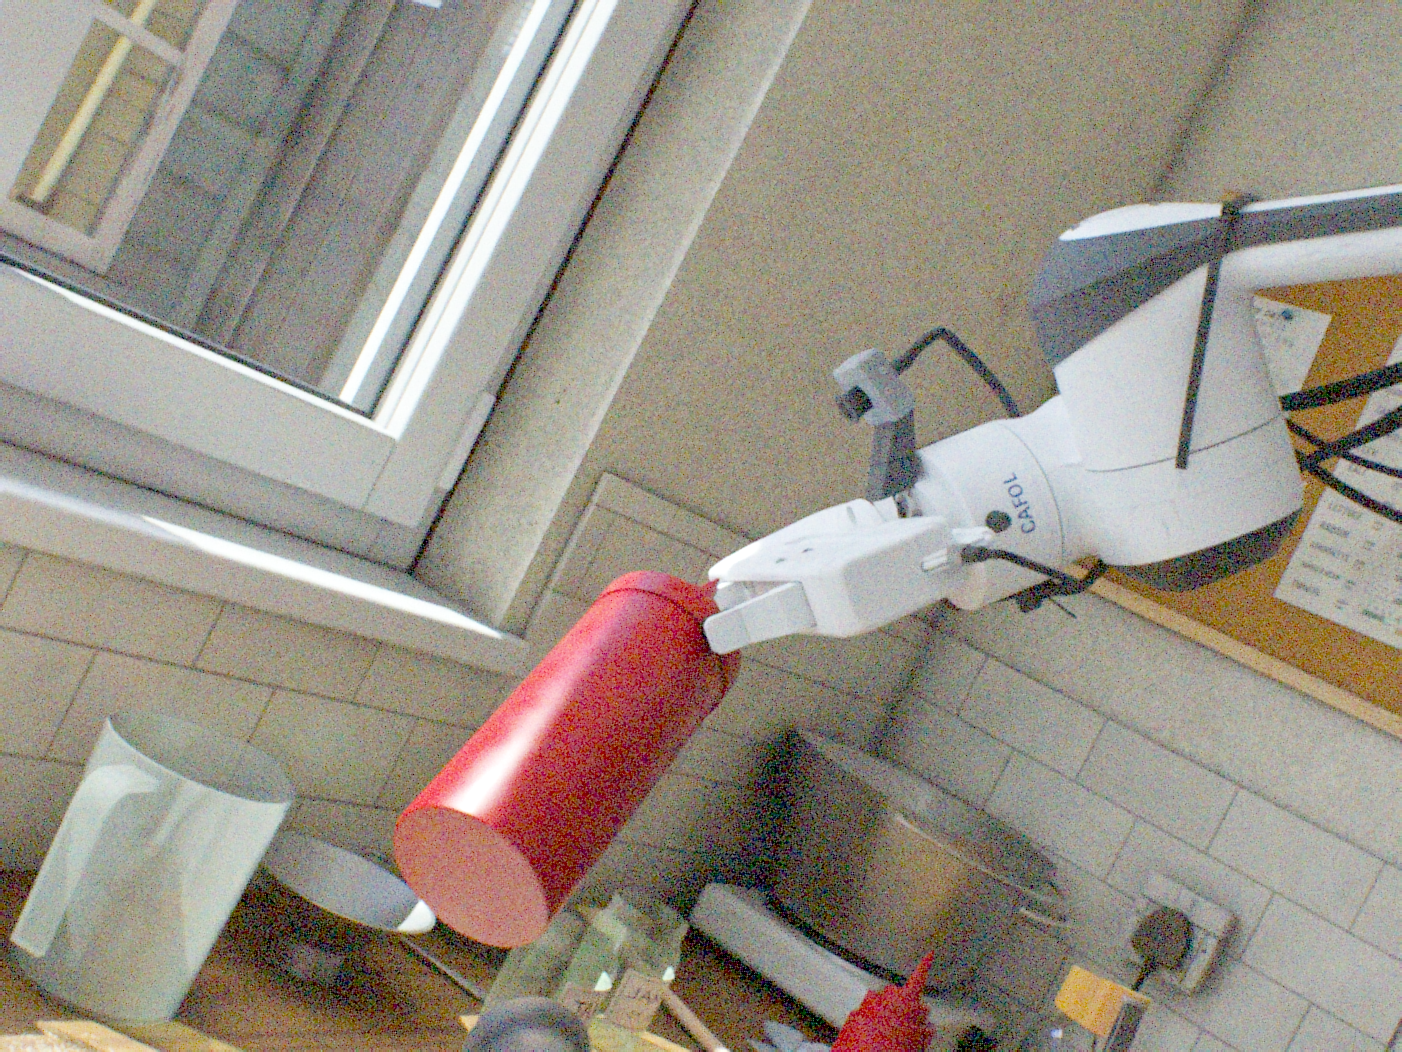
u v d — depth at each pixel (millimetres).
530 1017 1068
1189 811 1698
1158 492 788
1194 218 771
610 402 1303
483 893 719
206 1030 961
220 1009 996
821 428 1547
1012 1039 1737
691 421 1392
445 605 1296
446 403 1287
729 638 802
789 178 1359
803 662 1681
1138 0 1668
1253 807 1668
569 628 1367
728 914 1626
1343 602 1667
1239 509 782
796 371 1479
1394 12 1783
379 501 1275
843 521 888
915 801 1800
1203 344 762
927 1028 1033
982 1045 1627
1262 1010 1623
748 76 1306
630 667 778
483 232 1272
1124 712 1762
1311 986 1606
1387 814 1613
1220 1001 1644
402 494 1291
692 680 799
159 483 1143
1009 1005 1746
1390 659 1635
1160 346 771
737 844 1731
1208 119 1861
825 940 1595
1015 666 1833
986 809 1805
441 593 1345
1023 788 1790
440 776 727
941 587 783
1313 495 1706
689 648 804
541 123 1264
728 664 825
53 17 935
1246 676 1708
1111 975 1701
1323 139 1791
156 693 1068
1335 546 1682
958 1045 1633
